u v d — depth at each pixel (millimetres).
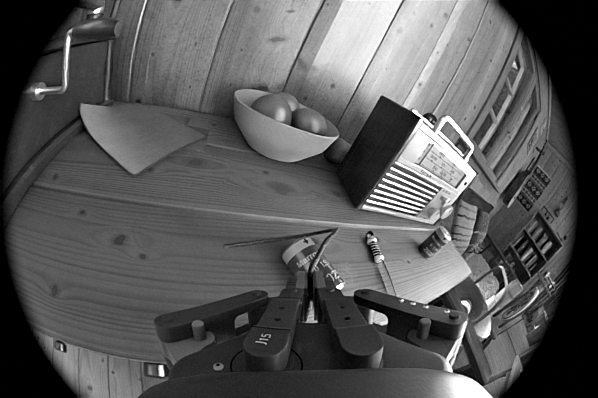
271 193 276
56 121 134
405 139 245
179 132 285
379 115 298
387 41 370
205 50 318
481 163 705
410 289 236
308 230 250
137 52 269
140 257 137
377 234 305
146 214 170
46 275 73
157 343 97
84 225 124
